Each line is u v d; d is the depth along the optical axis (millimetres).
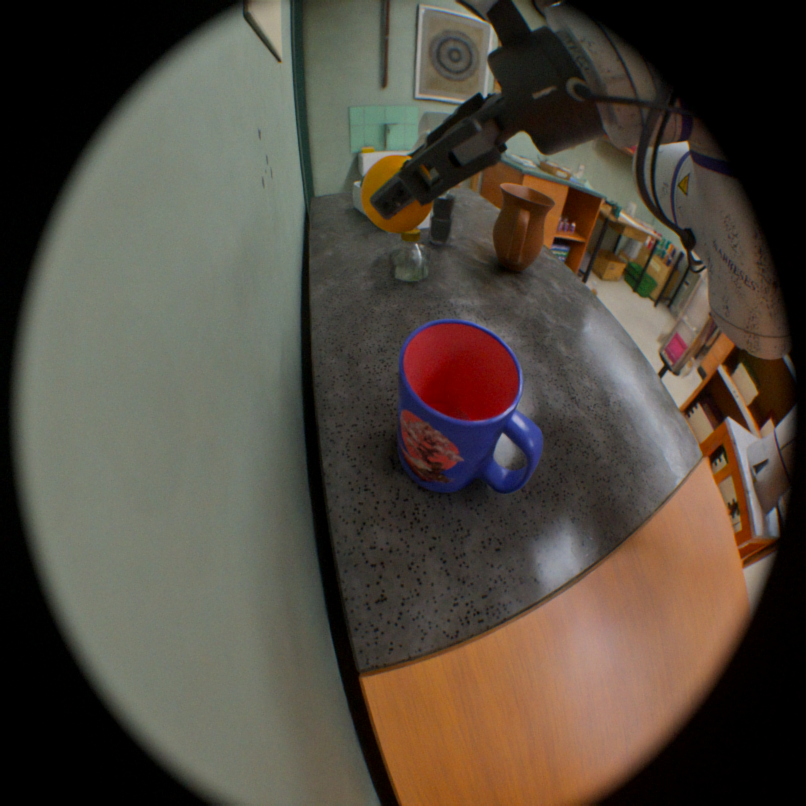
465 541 218
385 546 214
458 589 196
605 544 209
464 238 529
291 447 229
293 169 449
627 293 2400
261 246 199
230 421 114
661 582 177
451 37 887
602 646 157
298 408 292
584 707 128
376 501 235
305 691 103
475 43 922
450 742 127
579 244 2007
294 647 115
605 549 206
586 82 59
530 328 371
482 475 228
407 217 190
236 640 69
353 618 182
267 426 172
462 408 281
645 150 66
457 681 156
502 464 257
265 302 204
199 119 66
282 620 114
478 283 427
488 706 143
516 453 263
